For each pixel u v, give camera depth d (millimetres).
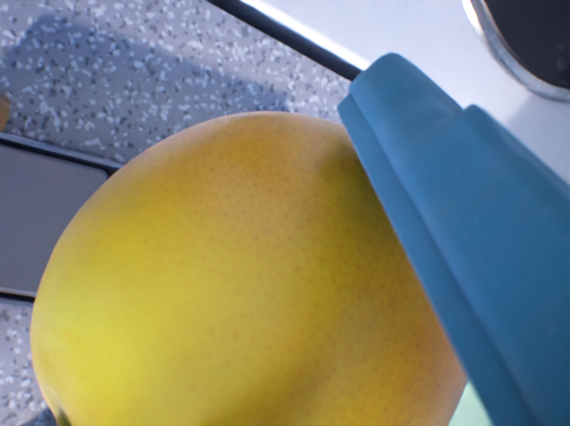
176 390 116
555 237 69
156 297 119
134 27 419
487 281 72
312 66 476
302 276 118
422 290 126
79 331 123
